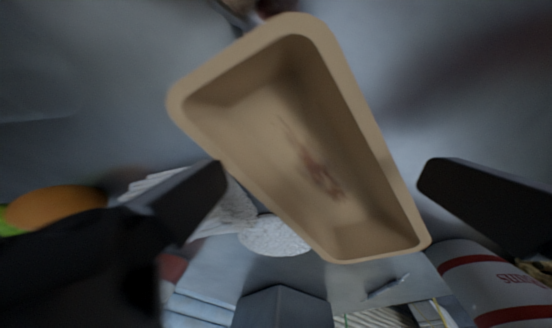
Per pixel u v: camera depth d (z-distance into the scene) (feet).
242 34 0.295
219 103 0.323
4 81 0.363
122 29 0.301
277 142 0.394
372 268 0.697
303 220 0.414
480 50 0.289
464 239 0.556
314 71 0.251
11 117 0.409
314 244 0.419
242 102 0.349
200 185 0.175
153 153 0.444
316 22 0.187
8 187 0.549
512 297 0.384
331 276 0.754
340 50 0.200
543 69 0.298
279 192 0.383
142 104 0.373
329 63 0.208
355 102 0.231
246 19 0.214
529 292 0.383
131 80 0.347
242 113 0.361
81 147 0.446
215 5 0.222
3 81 0.363
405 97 0.336
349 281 0.770
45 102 0.384
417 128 0.368
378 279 0.745
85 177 0.505
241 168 0.310
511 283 0.406
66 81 0.356
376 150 0.269
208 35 0.299
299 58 0.256
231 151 0.310
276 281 0.811
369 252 0.441
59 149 0.454
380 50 0.297
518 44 0.282
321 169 0.427
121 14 0.289
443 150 0.393
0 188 0.554
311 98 0.333
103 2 0.282
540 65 0.296
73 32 0.307
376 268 0.695
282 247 0.590
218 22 0.288
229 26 0.290
